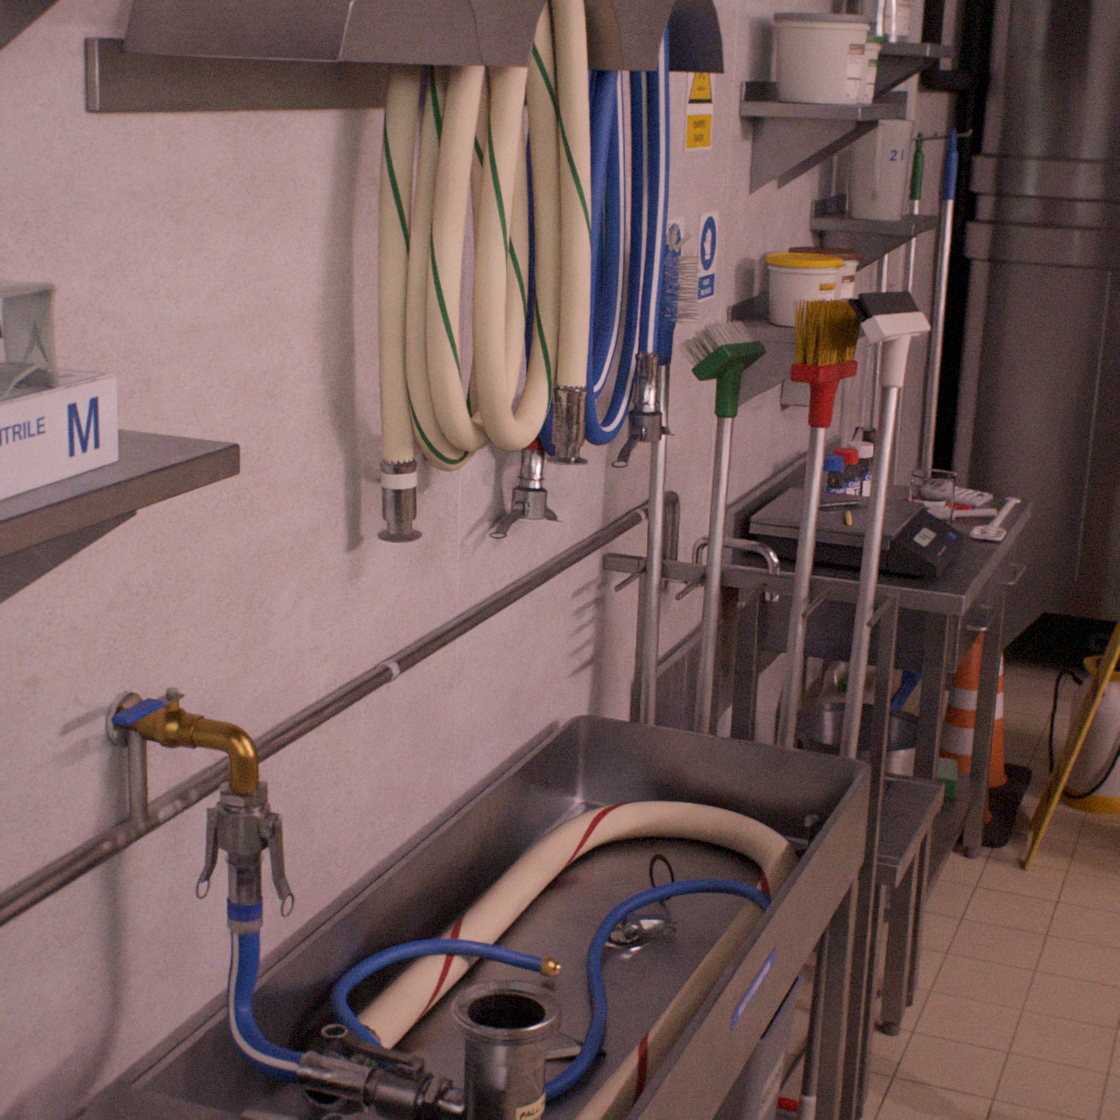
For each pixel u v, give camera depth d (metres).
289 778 2.067
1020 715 5.355
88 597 1.667
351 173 2.024
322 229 1.980
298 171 1.918
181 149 1.714
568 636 2.859
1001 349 5.253
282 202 1.896
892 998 3.514
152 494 1.344
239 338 1.851
